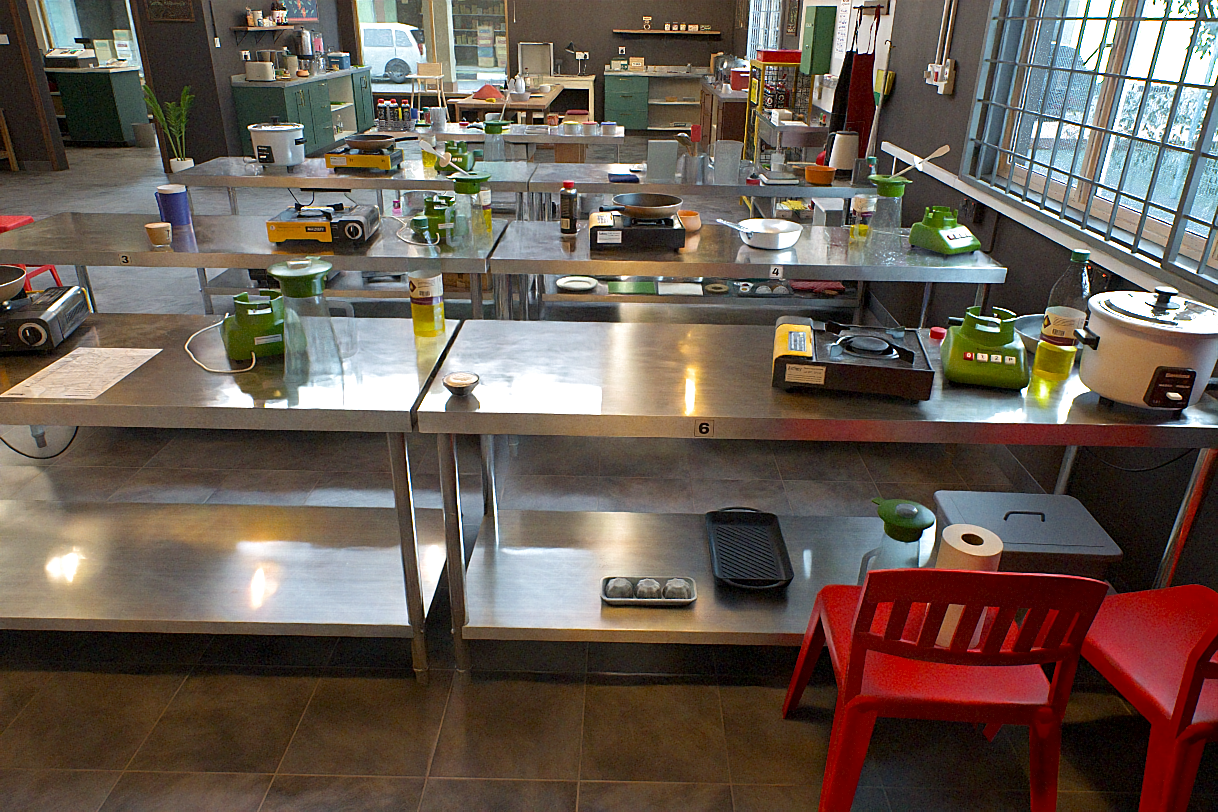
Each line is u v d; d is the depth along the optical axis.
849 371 1.832
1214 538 2.072
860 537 2.440
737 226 2.976
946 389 1.930
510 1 11.755
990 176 3.472
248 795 1.839
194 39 8.185
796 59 6.701
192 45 8.209
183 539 2.375
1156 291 1.788
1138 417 1.809
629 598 2.148
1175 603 1.824
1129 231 2.586
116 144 10.275
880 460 3.287
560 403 1.826
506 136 5.892
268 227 2.965
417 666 2.114
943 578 1.375
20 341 1.996
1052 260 2.882
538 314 4.575
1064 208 2.750
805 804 1.842
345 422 1.795
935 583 1.386
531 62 12.054
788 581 2.188
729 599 2.170
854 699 1.563
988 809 1.838
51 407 1.788
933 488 3.096
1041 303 2.952
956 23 3.767
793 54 6.686
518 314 4.812
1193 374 1.716
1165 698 1.563
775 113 6.183
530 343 2.156
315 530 2.427
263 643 2.281
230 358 1.988
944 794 1.871
